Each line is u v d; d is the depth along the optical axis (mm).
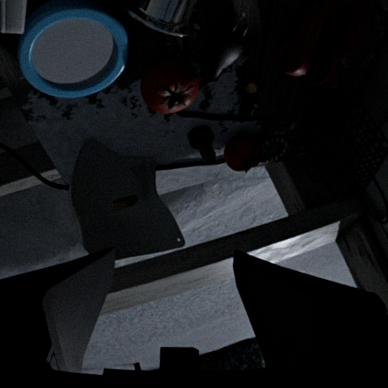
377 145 478
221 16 296
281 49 341
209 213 1278
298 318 102
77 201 383
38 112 327
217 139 471
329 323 93
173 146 455
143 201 445
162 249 457
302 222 524
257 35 328
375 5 324
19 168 646
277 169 643
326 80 354
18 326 90
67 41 253
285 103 444
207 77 346
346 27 332
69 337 109
